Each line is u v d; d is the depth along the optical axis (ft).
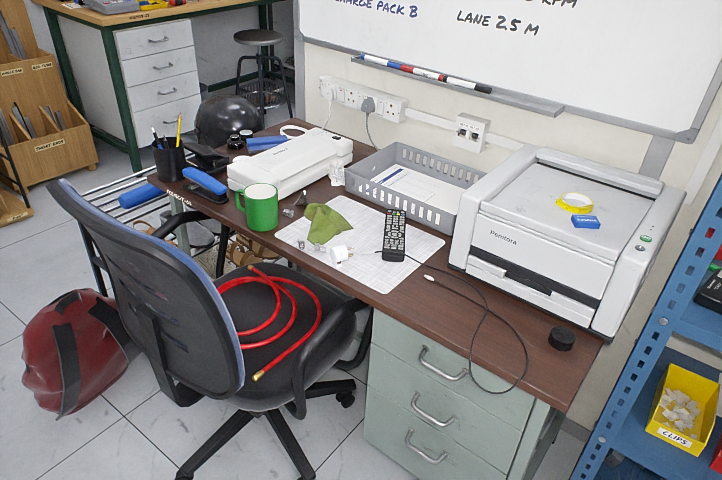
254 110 5.979
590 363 3.183
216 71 12.666
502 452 3.627
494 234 3.495
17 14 8.935
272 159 4.682
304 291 5.147
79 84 9.808
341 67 5.416
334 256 3.794
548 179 3.880
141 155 10.476
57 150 9.191
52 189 3.277
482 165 4.885
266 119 12.268
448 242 4.161
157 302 3.482
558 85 4.113
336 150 5.035
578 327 3.408
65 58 9.574
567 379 3.071
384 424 4.396
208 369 3.676
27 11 9.118
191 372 3.797
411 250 4.041
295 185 4.625
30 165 8.936
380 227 4.285
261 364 4.368
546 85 4.169
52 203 8.889
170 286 3.159
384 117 5.178
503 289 3.632
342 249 3.822
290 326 4.704
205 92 11.037
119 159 10.292
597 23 3.769
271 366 4.316
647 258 3.004
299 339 4.616
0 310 6.781
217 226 6.240
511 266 3.522
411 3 4.580
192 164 4.914
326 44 5.325
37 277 7.331
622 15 3.656
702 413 3.921
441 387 3.731
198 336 3.491
